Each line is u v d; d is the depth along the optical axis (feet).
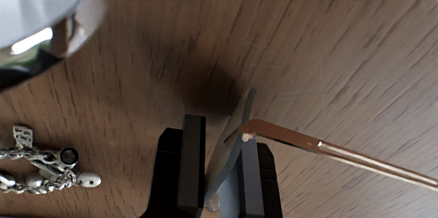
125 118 0.479
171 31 0.341
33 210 0.893
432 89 0.348
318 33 0.316
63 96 0.460
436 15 0.283
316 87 0.372
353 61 0.335
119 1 0.322
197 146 0.371
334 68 0.346
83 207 0.811
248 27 0.323
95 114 0.483
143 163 0.580
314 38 0.321
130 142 0.531
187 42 0.349
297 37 0.323
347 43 0.320
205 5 0.311
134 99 0.441
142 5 0.322
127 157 0.572
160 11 0.324
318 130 0.432
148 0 0.316
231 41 0.339
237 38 0.335
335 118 0.408
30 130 0.537
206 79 0.389
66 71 0.417
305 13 0.301
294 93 0.385
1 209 0.932
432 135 0.405
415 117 0.385
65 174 0.641
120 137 0.523
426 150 0.430
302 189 0.565
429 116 0.380
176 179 0.353
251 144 0.392
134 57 0.379
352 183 0.524
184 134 0.379
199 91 0.408
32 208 0.880
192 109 0.438
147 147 0.535
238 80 0.382
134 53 0.374
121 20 0.340
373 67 0.337
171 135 0.392
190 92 0.412
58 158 0.545
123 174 0.628
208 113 0.440
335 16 0.299
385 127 0.407
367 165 0.312
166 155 0.371
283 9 0.301
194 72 0.383
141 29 0.345
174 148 0.380
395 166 0.319
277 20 0.312
